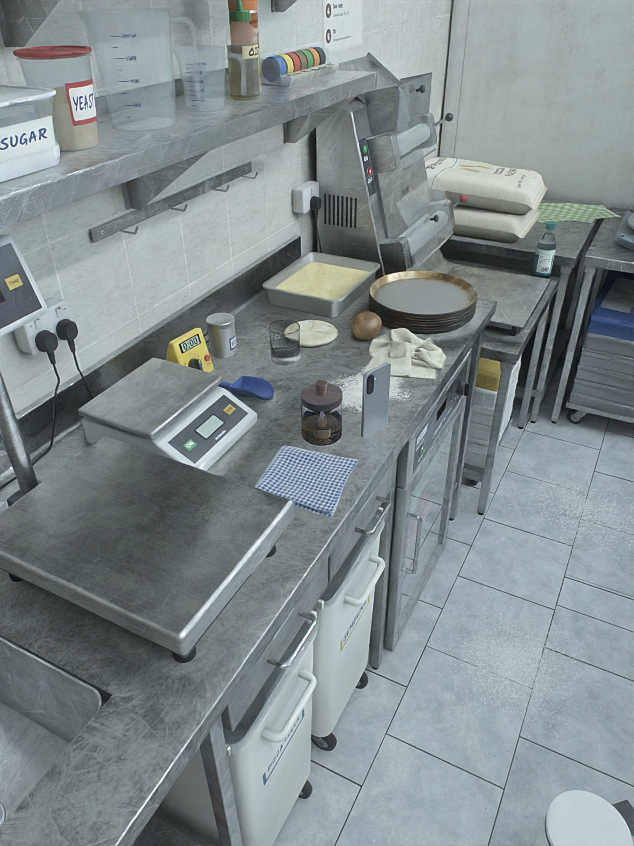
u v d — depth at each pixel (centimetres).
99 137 118.8
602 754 177.6
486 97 305.8
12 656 104.5
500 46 292.5
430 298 191.3
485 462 239.7
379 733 183.3
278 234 212.2
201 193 169.9
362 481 132.4
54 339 131.6
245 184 188.5
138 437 132.8
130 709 92.8
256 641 101.7
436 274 202.4
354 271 212.0
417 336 182.7
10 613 106.8
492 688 194.1
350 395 158.3
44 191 95.4
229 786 113.5
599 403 288.5
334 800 168.9
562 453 285.0
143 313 164.0
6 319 102.5
